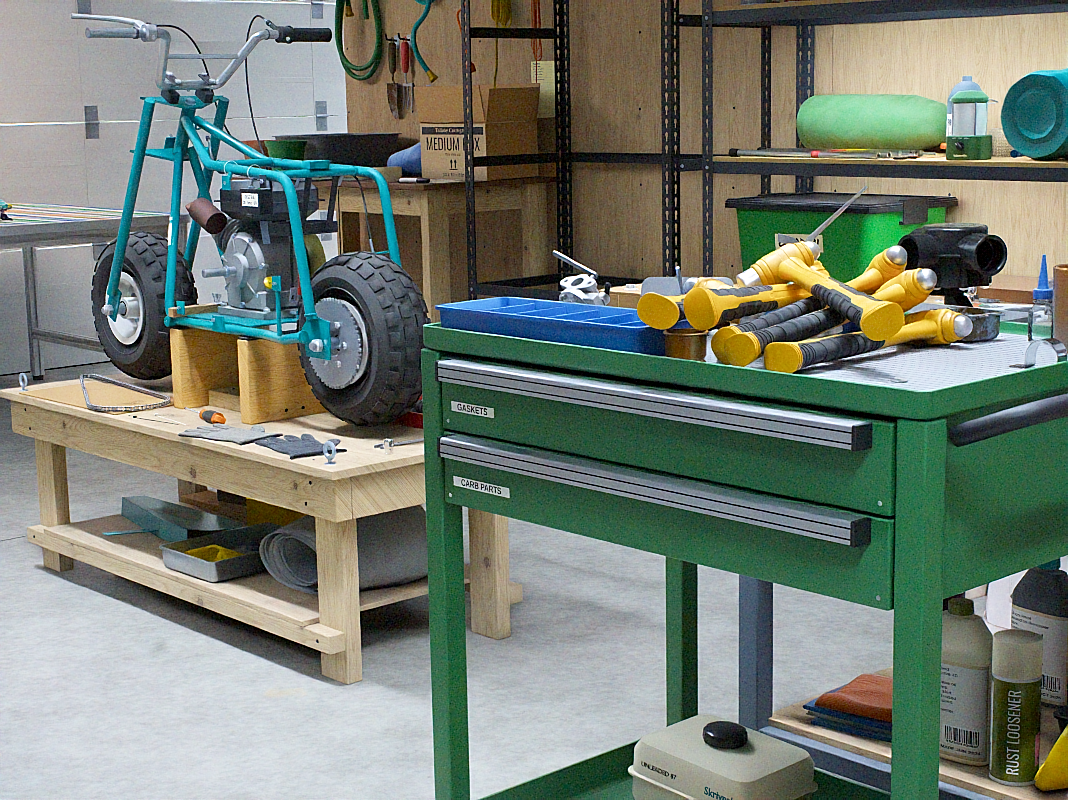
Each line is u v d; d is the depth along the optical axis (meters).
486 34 5.720
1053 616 2.604
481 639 3.709
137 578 3.938
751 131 5.448
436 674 2.254
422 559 3.689
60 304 7.594
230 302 3.929
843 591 1.736
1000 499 1.793
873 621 3.779
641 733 3.145
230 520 4.174
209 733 3.188
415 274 6.792
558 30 6.026
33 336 7.277
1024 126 4.249
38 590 4.151
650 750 2.373
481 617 3.730
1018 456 1.807
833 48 5.174
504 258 6.391
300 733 3.179
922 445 1.642
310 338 3.562
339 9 6.775
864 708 2.548
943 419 1.656
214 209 3.917
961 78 4.863
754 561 1.819
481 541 3.696
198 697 3.382
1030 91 4.221
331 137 6.442
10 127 7.346
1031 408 1.616
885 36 5.032
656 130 5.746
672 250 5.111
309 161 3.629
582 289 2.260
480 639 3.709
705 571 4.200
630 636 3.709
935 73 4.924
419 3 6.477
